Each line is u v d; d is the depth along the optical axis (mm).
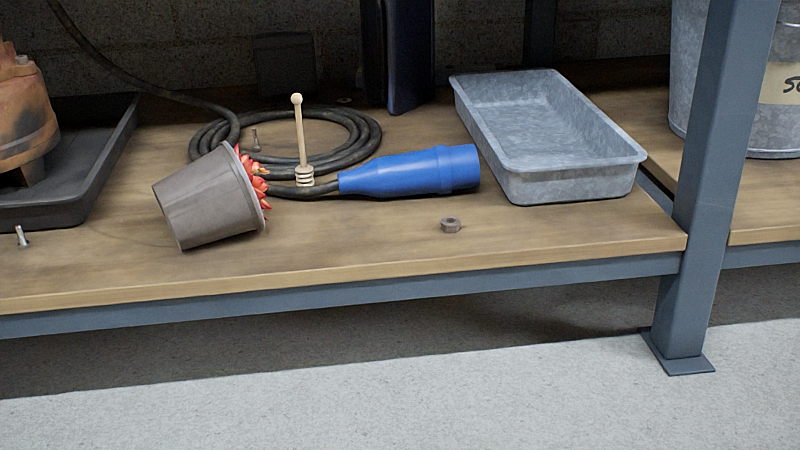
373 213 736
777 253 701
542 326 813
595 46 1194
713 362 748
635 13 1174
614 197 739
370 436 677
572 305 846
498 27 1159
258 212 663
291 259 663
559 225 698
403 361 770
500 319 828
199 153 895
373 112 998
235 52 1131
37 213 717
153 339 822
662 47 1204
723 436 659
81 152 904
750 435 659
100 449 677
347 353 786
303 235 702
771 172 782
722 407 691
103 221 745
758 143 800
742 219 694
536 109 971
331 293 667
